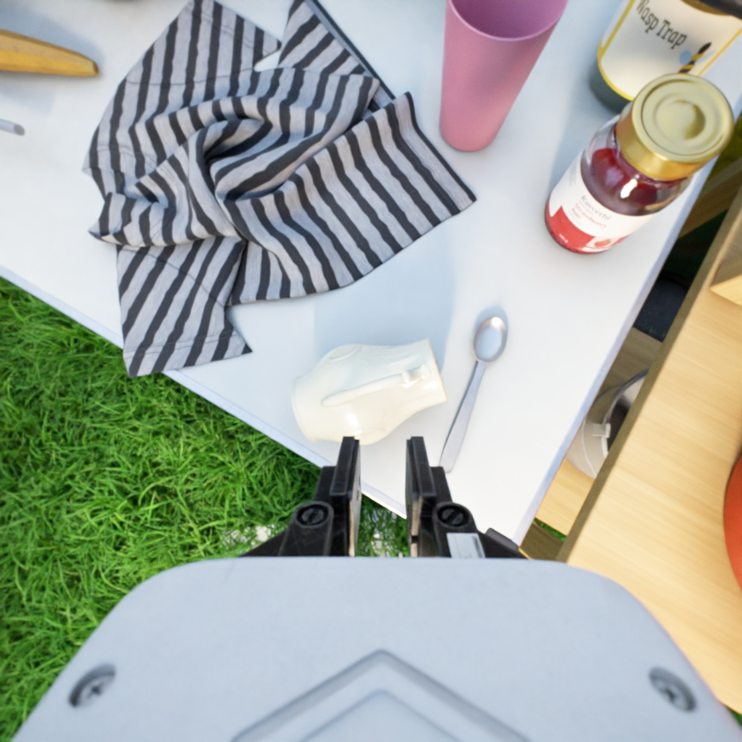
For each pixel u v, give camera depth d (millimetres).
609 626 58
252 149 313
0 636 789
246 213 281
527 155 319
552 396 292
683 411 309
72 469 826
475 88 251
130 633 57
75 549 787
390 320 301
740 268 298
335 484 112
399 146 318
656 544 296
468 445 288
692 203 311
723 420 308
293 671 51
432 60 332
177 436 844
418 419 291
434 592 63
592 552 296
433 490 109
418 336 299
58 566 801
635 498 301
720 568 293
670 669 52
